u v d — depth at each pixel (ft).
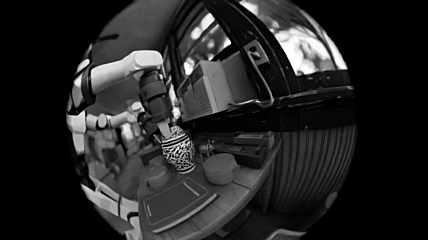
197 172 0.985
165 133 0.874
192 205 0.420
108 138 6.132
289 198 0.971
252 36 0.856
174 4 1.100
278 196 1.215
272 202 1.351
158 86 0.760
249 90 1.471
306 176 0.740
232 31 1.024
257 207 1.704
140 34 2.104
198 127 2.840
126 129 15.876
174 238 0.169
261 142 1.015
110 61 2.155
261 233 0.711
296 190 0.869
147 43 3.141
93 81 0.169
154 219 0.257
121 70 0.405
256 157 0.717
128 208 0.490
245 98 1.598
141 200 0.421
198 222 0.332
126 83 5.791
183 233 0.228
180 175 0.980
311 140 0.703
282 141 1.096
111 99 6.109
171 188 0.621
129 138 16.189
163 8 1.107
